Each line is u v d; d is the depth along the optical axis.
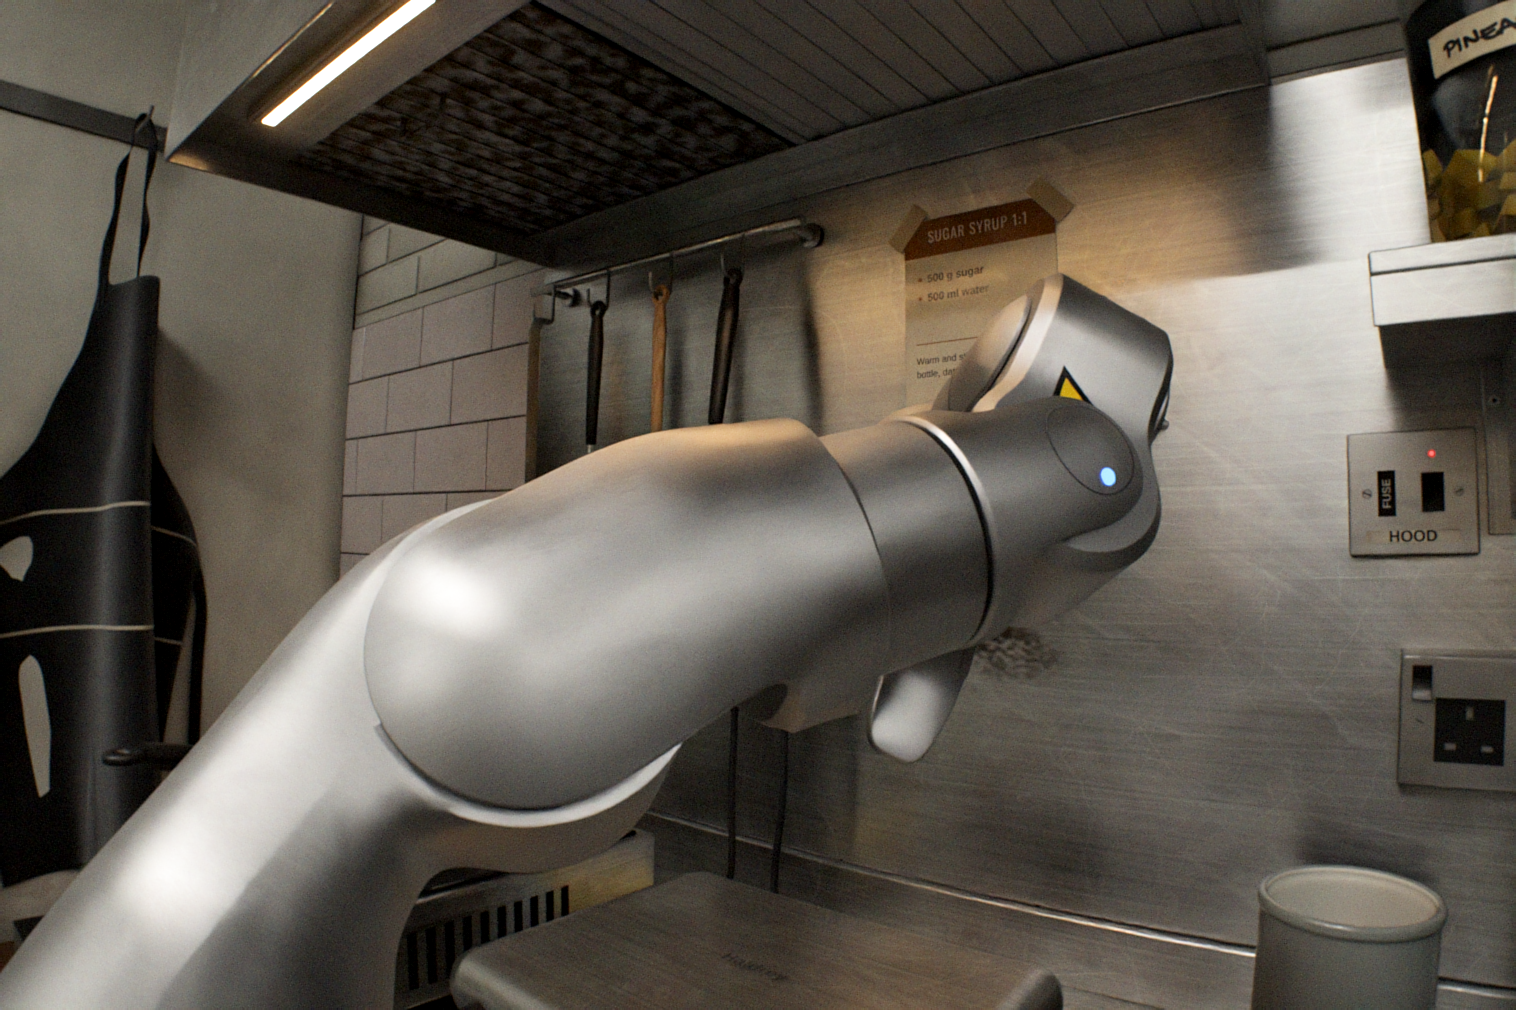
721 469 0.181
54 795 1.113
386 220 0.973
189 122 0.734
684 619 0.160
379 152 0.873
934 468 0.196
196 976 0.111
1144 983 0.622
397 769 0.144
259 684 0.152
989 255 0.772
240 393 1.379
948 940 0.730
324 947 0.123
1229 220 0.645
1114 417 0.230
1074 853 0.681
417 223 1.004
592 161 0.909
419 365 1.379
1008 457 0.202
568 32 0.658
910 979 0.462
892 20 0.642
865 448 0.199
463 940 0.623
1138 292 0.688
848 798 0.821
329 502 1.496
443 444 1.312
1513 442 0.484
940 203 0.809
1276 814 0.588
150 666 1.094
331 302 1.511
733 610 0.164
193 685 1.285
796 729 0.189
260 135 0.804
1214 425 0.644
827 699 0.183
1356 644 0.567
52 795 1.111
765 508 0.176
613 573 0.161
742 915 0.554
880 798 0.799
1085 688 0.690
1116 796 0.665
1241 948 0.587
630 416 1.048
